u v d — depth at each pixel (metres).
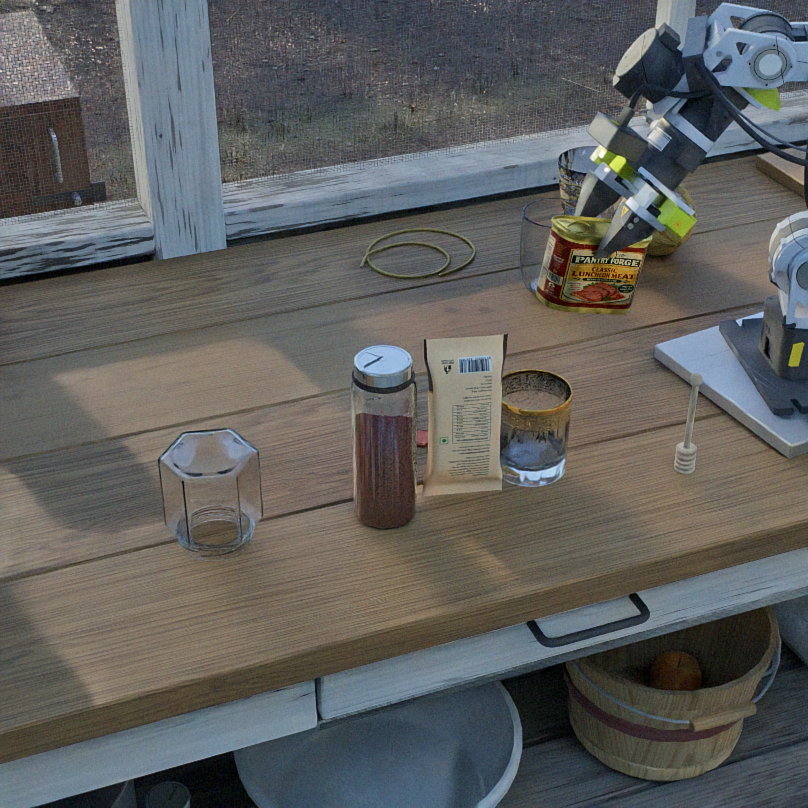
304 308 1.745
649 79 1.418
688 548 1.368
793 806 1.943
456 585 1.325
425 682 1.414
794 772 1.991
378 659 1.291
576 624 1.449
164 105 1.762
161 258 1.864
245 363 1.640
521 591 1.318
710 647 2.095
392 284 1.791
